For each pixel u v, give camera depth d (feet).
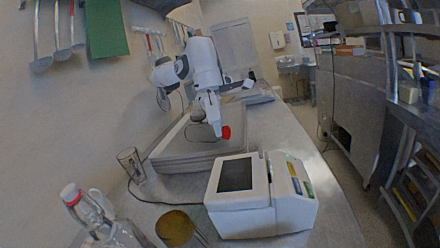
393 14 1.244
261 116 2.577
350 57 3.036
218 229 0.814
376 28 1.597
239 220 0.749
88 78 1.623
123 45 2.091
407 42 3.772
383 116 2.088
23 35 0.487
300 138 1.695
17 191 0.460
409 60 3.388
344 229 0.638
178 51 4.802
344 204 0.792
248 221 0.746
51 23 0.857
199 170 1.617
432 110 0.908
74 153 1.318
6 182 0.347
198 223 1.044
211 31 10.085
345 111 3.754
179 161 1.572
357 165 3.315
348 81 3.249
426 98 1.108
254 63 10.675
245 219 0.740
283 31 9.341
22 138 0.655
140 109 2.725
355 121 3.278
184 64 1.584
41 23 0.698
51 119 1.055
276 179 0.748
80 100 1.490
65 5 0.975
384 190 2.160
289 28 9.160
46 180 0.866
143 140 2.675
